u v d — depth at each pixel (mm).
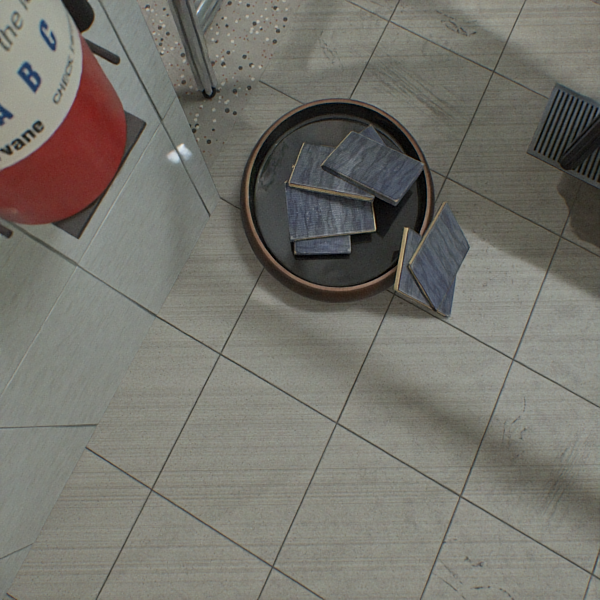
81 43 385
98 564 1062
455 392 1131
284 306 1174
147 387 1138
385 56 1311
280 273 1104
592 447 1104
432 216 1139
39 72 330
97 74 411
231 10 1343
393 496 1086
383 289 1114
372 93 1289
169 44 1323
